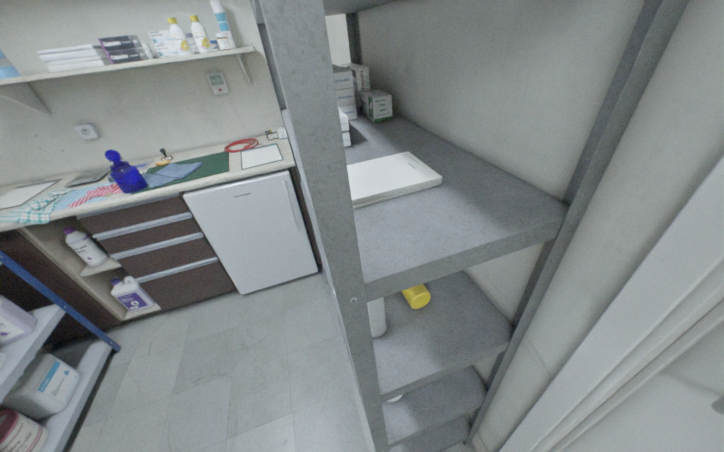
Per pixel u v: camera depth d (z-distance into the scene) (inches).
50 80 54.40
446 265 14.54
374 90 37.18
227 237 60.37
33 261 51.77
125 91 58.99
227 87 63.91
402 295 29.23
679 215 11.66
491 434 36.39
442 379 34.75
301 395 51.25
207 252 62.59
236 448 45.57
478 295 28.24
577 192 14.53
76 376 53.48
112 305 63.57
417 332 25.57
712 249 10.96
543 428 24.50
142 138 64.68
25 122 56.63
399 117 35.81
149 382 56.27
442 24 23.87
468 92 22.99
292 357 57.51
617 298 15.11
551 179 17.67
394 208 18.24
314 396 50.88
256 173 54.52
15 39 50.02
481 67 20.86
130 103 60.38
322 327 62.64
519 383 27.12
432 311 27.25
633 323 14.65
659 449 18.65
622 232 14.46
